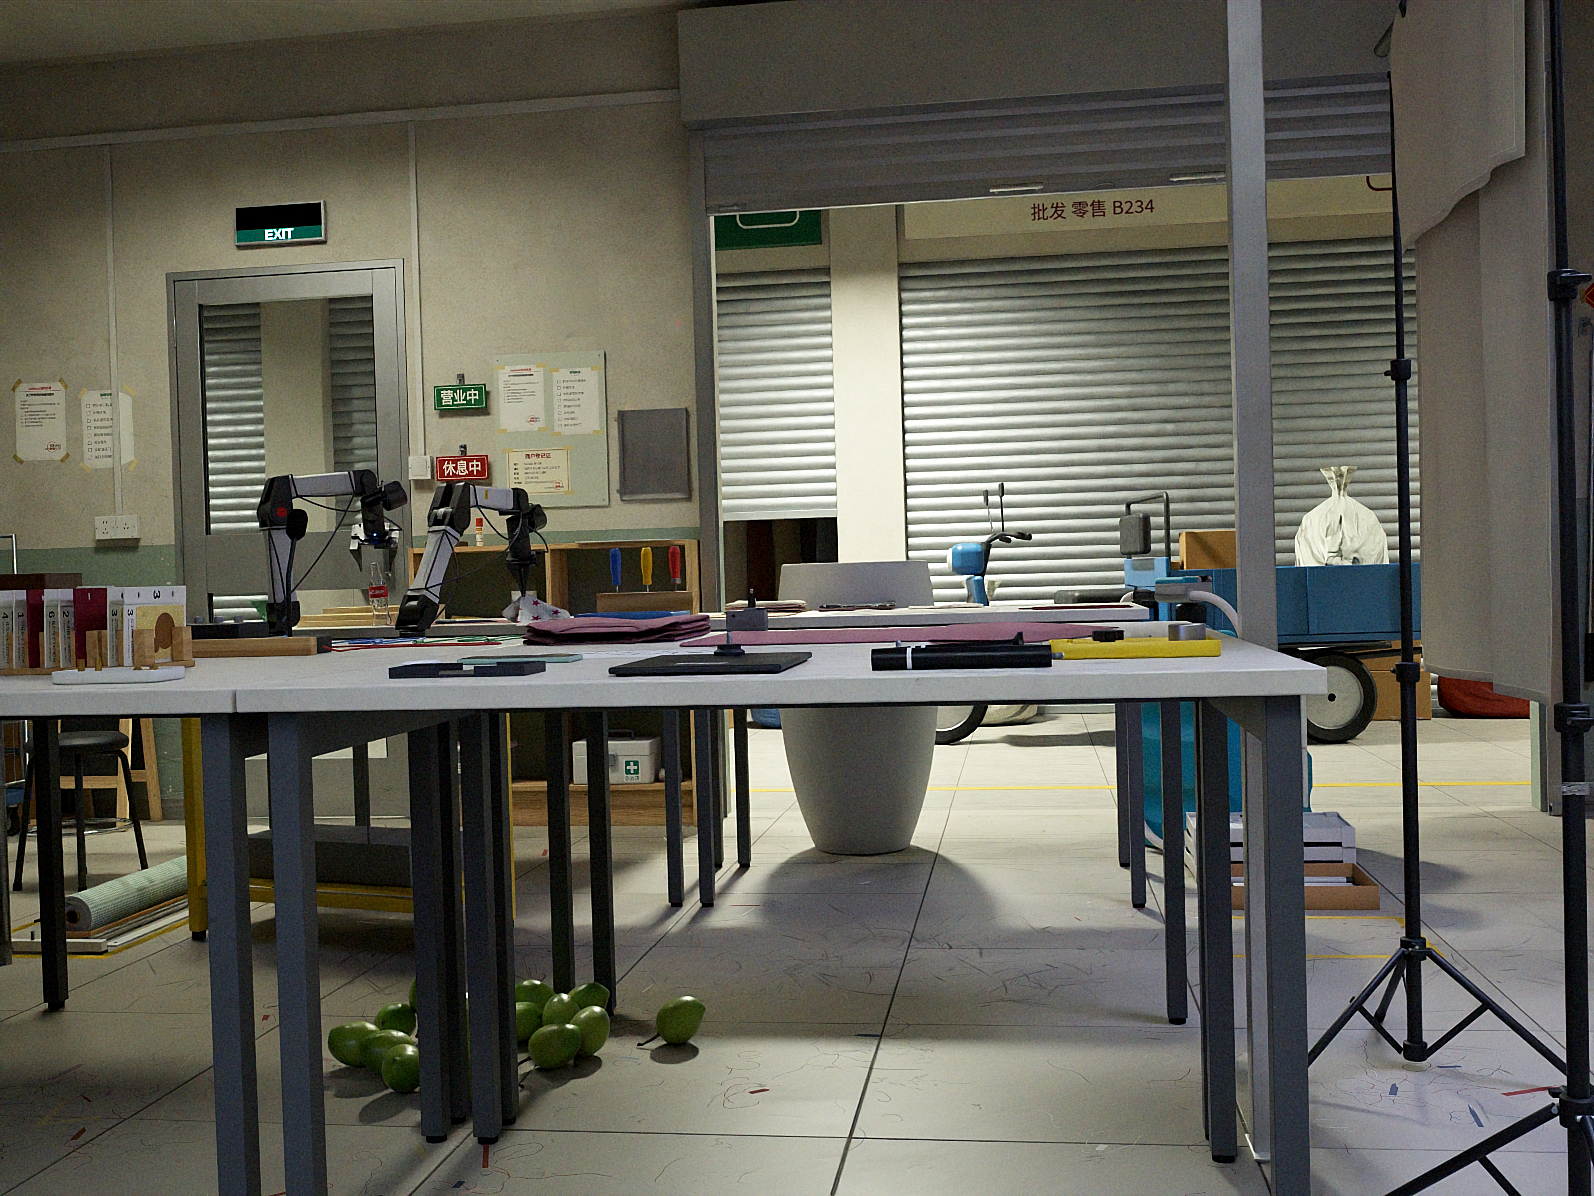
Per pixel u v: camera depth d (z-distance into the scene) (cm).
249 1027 182.7
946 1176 223.1
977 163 536.5
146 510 591.3
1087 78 518.2
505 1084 248.4
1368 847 466.1
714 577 551.5
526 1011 291.3
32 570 598.6
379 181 575.3
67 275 594.1
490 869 241.5
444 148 571.5
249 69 581.8
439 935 242.1
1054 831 510.8
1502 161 194.0
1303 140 521.1
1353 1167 221.5
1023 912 392.4
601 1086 267.1
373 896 367.7
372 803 580.7
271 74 580.6
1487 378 211.1
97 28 555.5
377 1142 242.9
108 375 592.4
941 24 524.7
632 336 562.8
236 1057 180.7
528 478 568.4
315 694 175.0
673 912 404.1
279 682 184.9
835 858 473.8
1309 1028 288.2
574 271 565.4
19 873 457.5
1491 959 333.1
